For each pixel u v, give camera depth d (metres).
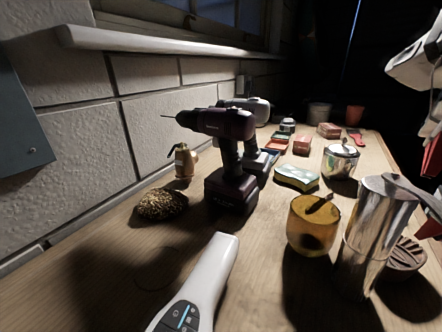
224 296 0.274
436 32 0.203
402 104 3.265
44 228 0.357
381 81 3.277
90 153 0.402
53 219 0.366
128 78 0.443
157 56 0.506
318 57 1.704
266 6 1.325
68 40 0.307
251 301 0.267
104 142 0.424
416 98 3.156
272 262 0.320
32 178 0.328
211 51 0.628
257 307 0.260
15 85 0.279
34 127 0.305
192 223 0.408
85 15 0.349
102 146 0.422
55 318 0.259
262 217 0.416
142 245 0.361
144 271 0.313
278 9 1.340
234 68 0.880
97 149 0.413
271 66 1.343
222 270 0.250
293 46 1.820
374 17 3.023
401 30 2.942
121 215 0.439
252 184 0.430
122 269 0.318
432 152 0.184
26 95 0.291
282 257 0.327
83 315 0.260
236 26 1.053
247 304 0.264
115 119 0.436
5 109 0.275
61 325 0.252
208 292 0.223
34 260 0.341
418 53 0.223
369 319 0.245
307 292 0.275
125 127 0.465
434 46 0.203
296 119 1.154
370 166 0.601
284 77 1.727
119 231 0.395
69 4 0.327
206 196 0.458
